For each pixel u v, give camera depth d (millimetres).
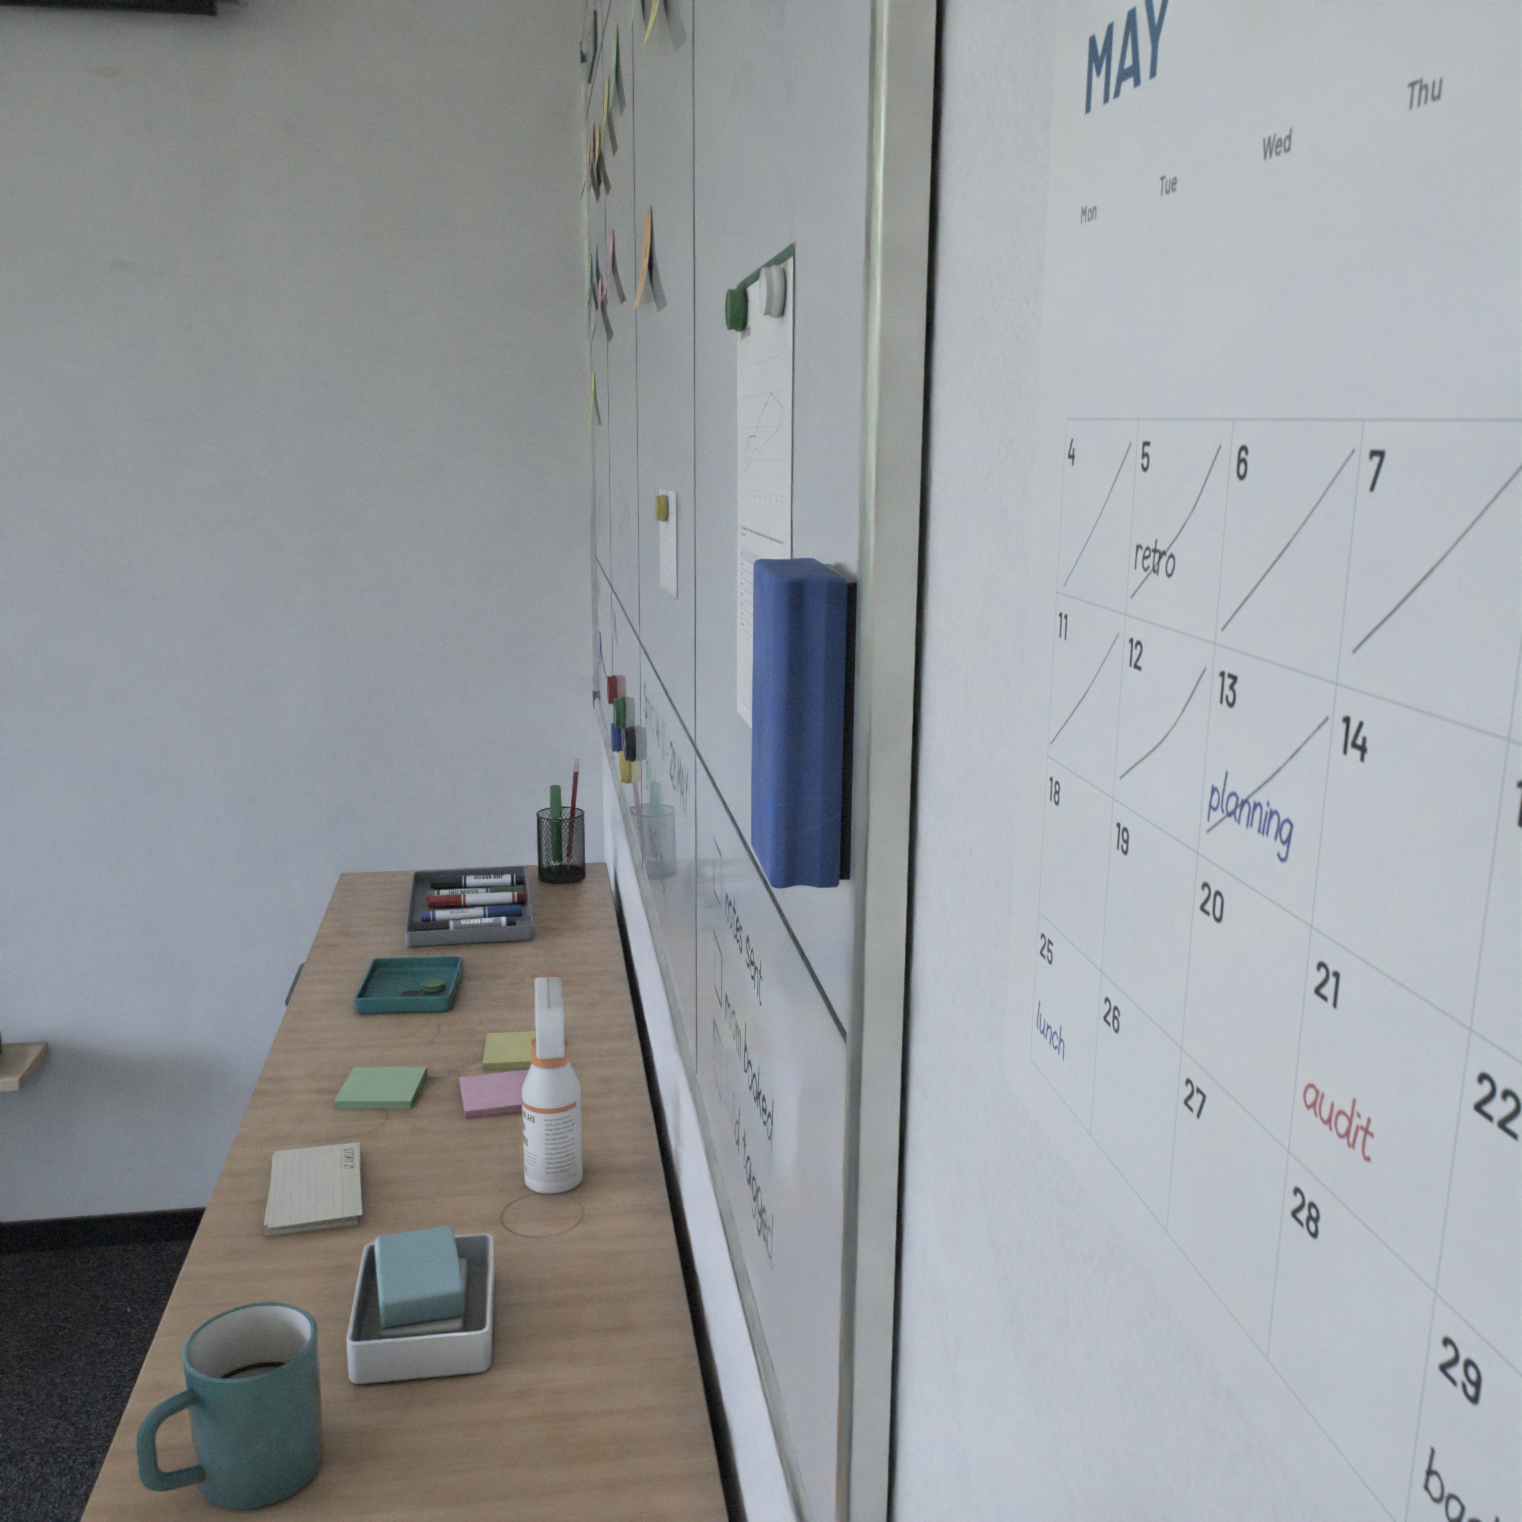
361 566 2357
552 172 2265
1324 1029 210
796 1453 624
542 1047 1215
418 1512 894
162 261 2207
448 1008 1646
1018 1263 365
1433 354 181
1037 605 324
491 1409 987
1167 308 255
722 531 773
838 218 471
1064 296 303
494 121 2235
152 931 2440
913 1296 471
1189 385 247
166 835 2407
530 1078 1250
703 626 870
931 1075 441
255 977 2486
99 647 2321
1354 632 200
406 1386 1010
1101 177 282
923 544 432
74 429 2241
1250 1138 233
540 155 2257
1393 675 191
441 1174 1294
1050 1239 341
